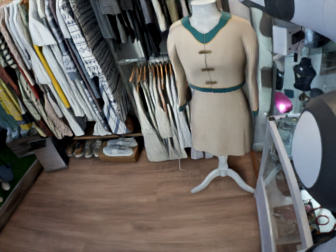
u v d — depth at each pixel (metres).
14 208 1.692
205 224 1.308
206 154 1.768
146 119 1.687
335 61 1.542
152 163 1.979
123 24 1.326
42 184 1.969
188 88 1.766
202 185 1.558
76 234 1.413
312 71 1.107
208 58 0.937
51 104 1.704
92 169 2.056
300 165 0.136
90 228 1.452
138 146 2.104
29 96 1.646
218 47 0.910
